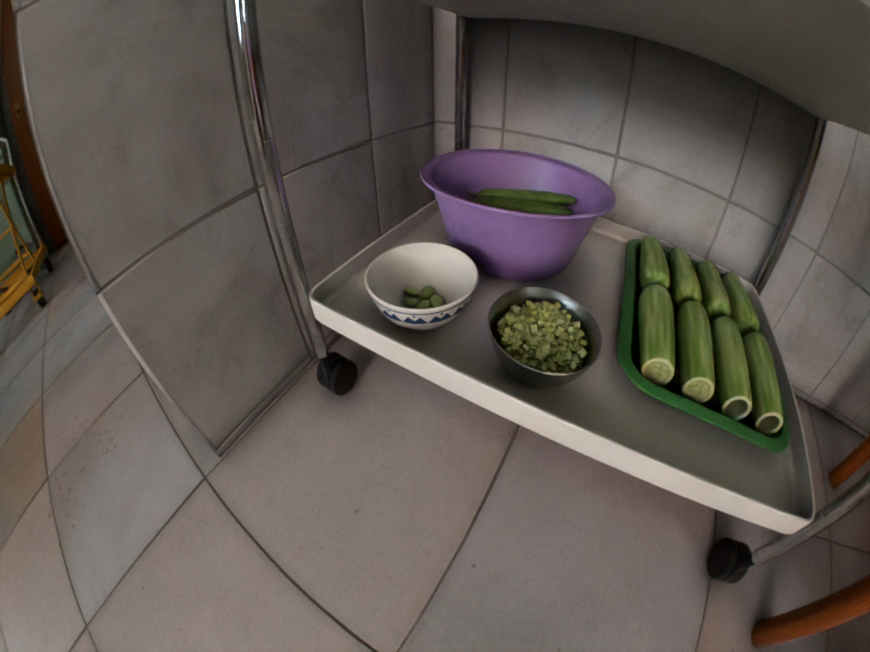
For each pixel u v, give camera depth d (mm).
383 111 419
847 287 228
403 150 497
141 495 290
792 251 291
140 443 346
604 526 295
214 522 289
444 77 477
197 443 362
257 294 347
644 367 241
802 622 87
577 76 370
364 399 429
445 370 249
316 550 284
